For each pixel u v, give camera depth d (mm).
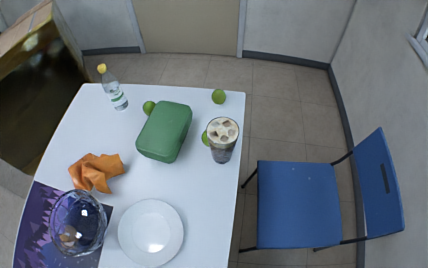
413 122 738
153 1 1616
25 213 554
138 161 666
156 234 539
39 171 649
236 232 1199
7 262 959
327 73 1940
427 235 488
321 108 1688
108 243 525
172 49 2105
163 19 1786
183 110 677
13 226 1152
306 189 863
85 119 772
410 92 756
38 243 502
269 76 1903
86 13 1723
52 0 1039
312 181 881
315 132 1558
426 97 624
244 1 1511
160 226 551
